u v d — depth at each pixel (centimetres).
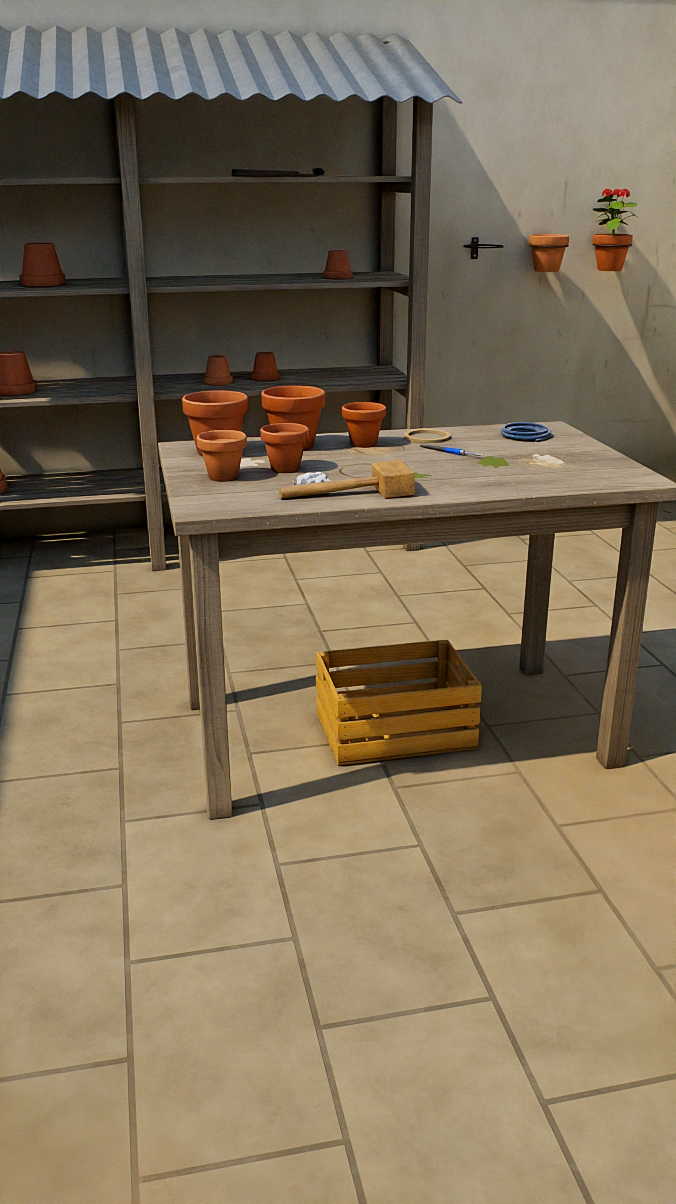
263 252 422.3
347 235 426.8
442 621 361.1
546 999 195.6
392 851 238.8
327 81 355.0
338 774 269.5
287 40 382.5
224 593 385.4
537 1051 183.9
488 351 459.8
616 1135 167.4
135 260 360.5
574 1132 168.1
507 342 460.0
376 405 275.2
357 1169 161.9
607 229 449.6
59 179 350.7
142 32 376.2
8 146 386.8
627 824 248.4
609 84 425.6
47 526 447.5
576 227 446.3
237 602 377.4
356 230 426.8
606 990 197.7
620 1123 169.6
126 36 375.6
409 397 403.1
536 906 220.7
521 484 240.1
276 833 245.4
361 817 251.5
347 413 268.0
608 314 465.2
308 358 443.5
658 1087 176.3
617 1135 167.4
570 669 326.1
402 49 385.6
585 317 463.4
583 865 233.7
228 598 380.9
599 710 301.2
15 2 369.0
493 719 296.4
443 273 441.7
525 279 450.5
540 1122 169.9
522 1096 174.8
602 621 360.8
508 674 322.9
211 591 227.1
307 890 225.8
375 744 272.0
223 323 430.0
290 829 246.9
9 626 357.7
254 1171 161.6
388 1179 160.2
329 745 283.2
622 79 425.9
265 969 203.3
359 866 233.7
